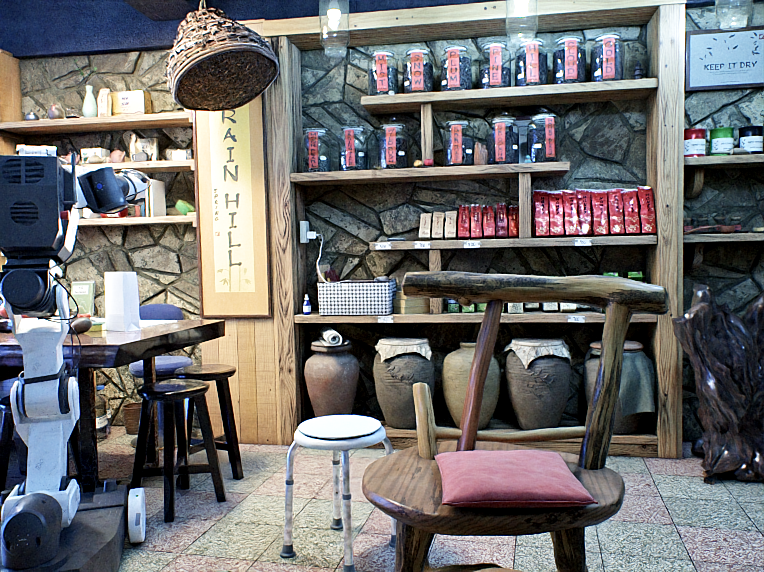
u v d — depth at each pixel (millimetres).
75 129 4062
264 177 3669
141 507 2483
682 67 3290
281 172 3668
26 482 2202
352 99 3880
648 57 3534
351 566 2231
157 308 4032
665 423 3392
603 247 3700
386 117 3859
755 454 3033
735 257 3576
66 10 4090
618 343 1891
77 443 2817
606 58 3398
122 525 2410
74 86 4191
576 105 3684
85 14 4070
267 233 3686
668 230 3332
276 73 3473
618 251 3672
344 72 3877
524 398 3480
